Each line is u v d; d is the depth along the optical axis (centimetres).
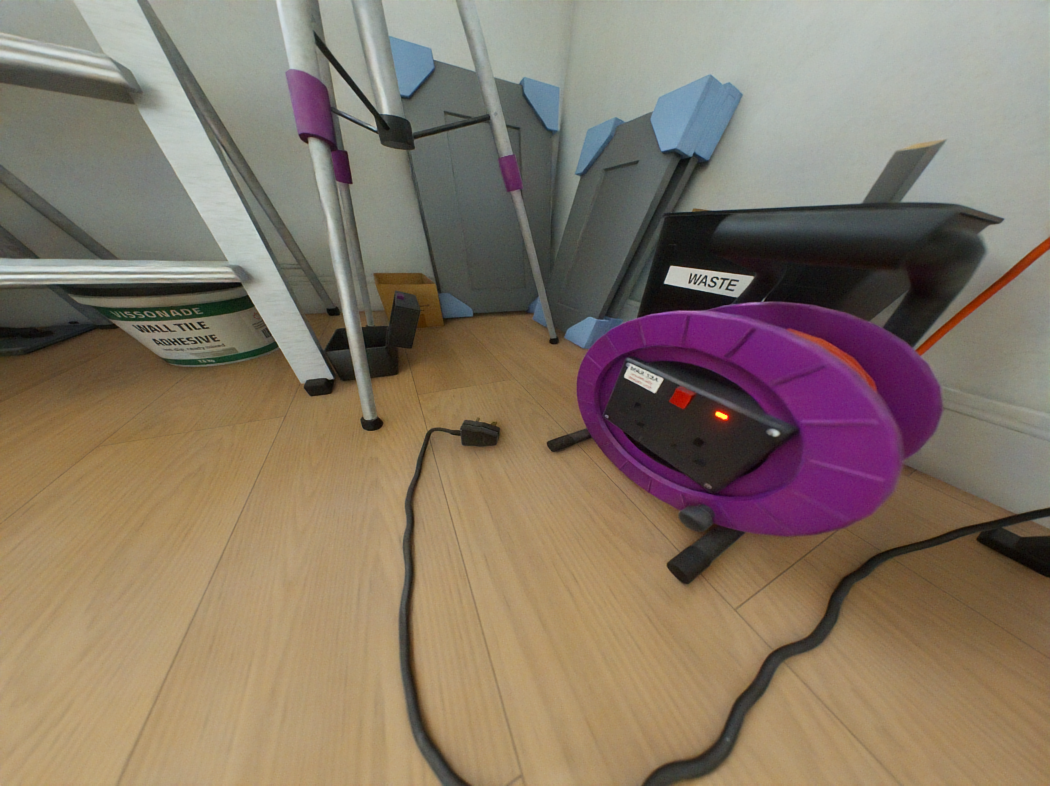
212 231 34.8
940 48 28.6
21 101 48.4
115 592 20.8
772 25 38.4
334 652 18.5
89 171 55.8
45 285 62.8
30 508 26.3
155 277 32.8
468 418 42.6
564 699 17.1
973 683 18.7
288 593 21.3
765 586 23.5
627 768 15.0
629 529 27.5
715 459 20.1
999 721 17.2
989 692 18.4
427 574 23.0
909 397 17.7
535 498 30.2
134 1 26.7
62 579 21.4
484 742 15.5
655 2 50.2
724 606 22.0
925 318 17.1
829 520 15.2
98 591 20.8
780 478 17.5
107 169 56.4
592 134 60.6
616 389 26.5
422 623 20.1
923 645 20.4
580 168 65.1
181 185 61.5
